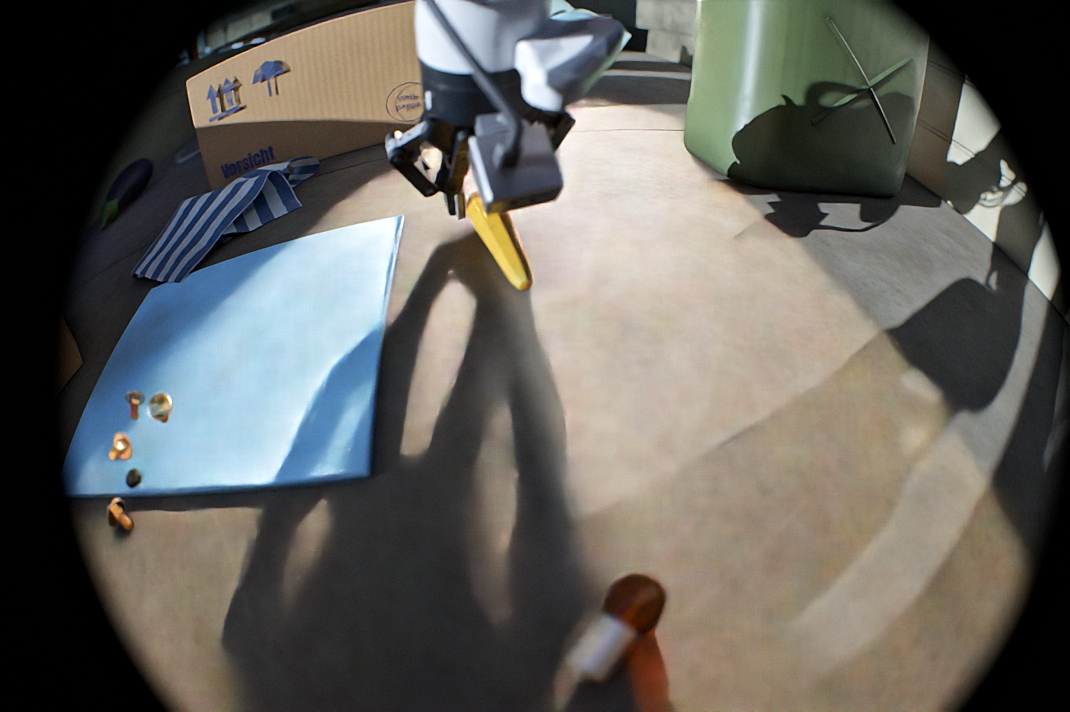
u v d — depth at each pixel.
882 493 0.197
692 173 0.462
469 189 0.423
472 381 0.249
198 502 0.188
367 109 0.518
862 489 0.199
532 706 0.141
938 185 0.566
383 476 0.208
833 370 0.257
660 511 0.197
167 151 1.089
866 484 0.201
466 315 0.287
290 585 0.166
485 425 0.229
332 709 0.131
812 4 0.270
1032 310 0.344
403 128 0.560
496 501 0.201
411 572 0.176
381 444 0.220
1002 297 0.350
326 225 0.389
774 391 0.245
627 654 0.155
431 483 0.206
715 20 0.348
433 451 0.218
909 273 0.351
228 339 0.272
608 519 0.195
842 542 0.181
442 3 0.155
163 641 0.130
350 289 0.304
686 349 0.267
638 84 0.865
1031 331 0.310
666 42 1.315
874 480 0.202
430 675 0.147
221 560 0.169
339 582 0.170
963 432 0.220
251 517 0.187
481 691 0.144
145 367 0.255
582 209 0.387
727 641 0.156
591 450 0.220
